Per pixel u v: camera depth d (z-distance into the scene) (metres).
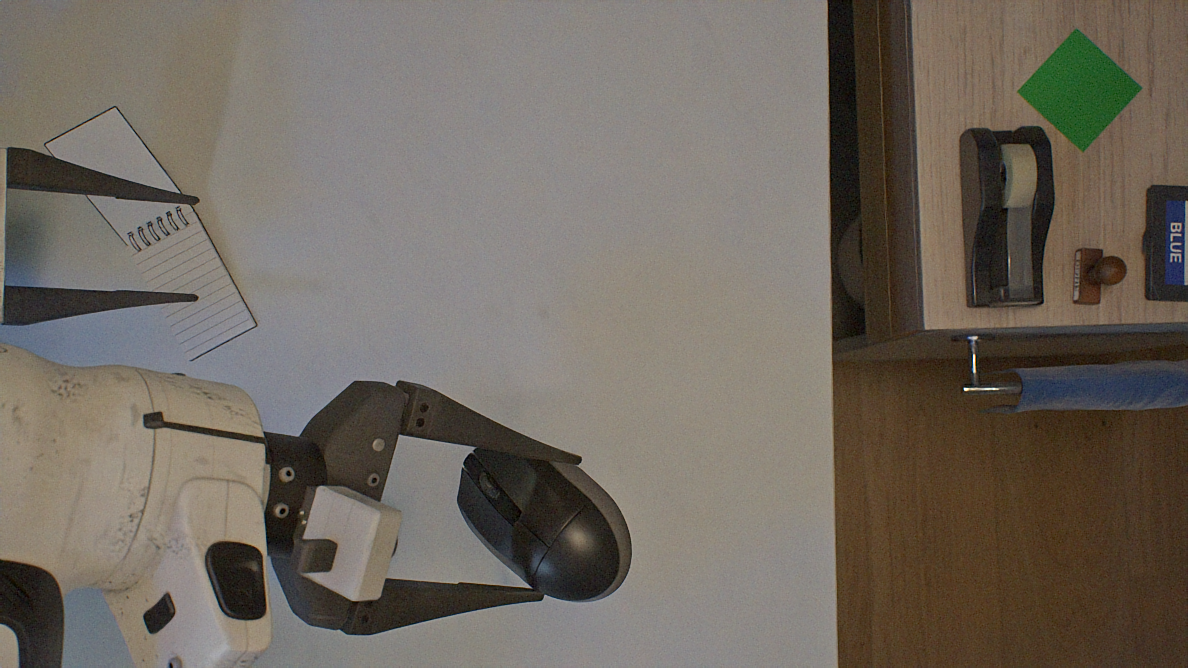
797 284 0.952
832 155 1.705
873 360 1.762
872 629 1.740
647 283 0.953
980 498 1.751
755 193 0.957
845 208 1.700
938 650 1.738
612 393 0.947
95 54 0.964
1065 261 1.008
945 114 1.015
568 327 0.951
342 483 0.527
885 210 1.125
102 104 0.962
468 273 0.953
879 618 1.741
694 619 0.937
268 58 0.964
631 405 0.947
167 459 0.447
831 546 0.940
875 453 1.755
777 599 0.937
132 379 0.460
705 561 0.939
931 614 1.741
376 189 0.957
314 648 0.936
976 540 1.747
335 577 0.465
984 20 1.020
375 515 0.459
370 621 0.557
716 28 0.965
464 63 0.963
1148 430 1.756
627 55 0.964
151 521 0.444
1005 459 1.754
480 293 0.952
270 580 0.939
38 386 0.427
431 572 0.939
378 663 0.935
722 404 0.947
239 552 0.453
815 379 0.948
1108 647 1.738
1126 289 1.006
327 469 0.521
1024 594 1.743
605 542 0.609
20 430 0.413
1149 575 1.744
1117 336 1.213
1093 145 1.014
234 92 0.962
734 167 0.958
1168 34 1.019
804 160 0.958
